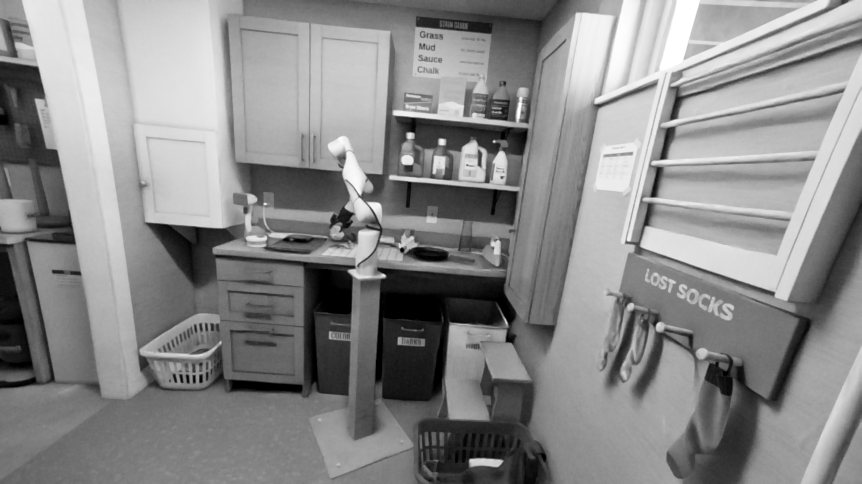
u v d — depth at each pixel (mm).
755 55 656
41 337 2017
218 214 1976
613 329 1007
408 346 2065
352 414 1794
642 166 936
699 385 752
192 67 1804
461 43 2099
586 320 1257
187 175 1929
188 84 1824
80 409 1885
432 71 2138
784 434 588
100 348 1895
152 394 2030
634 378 964
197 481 1522
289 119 1922
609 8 1281
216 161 1903
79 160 1649
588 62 1253
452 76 2145
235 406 1988
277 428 1853
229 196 2051
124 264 1857
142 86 1827
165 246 2166
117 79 1761
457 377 2131
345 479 1588
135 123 1872
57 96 1581
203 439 1742
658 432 859
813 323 559
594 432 1140
